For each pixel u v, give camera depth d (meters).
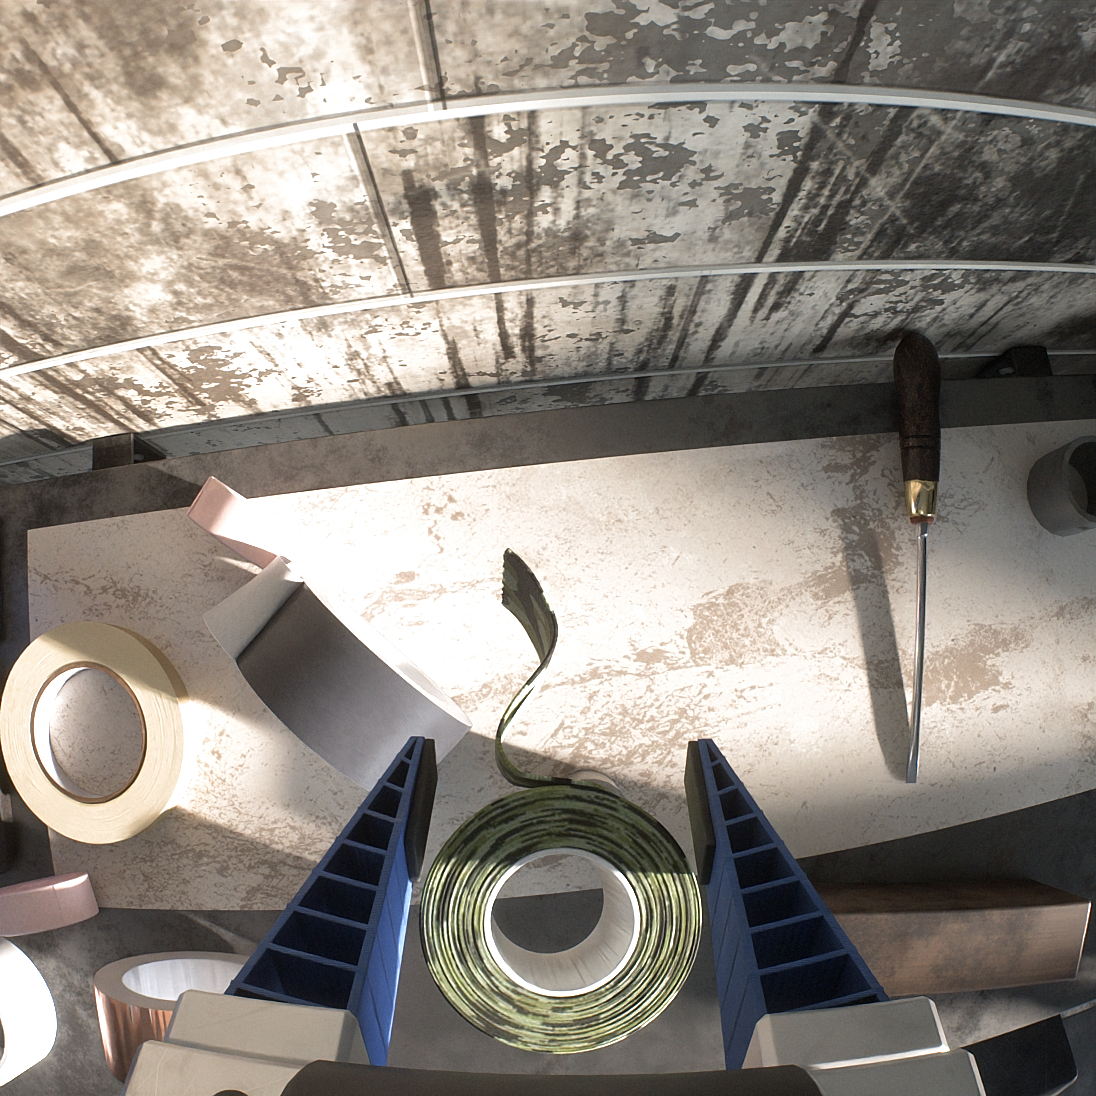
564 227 0.351
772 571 0.496
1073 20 0.208
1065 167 0.302
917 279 0.422
